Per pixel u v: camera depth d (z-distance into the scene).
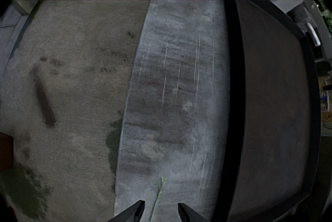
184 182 0.160
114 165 0.891
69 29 0.876
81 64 0.891
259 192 0.189
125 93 0.959
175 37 0.176
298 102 0.244
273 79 0.219
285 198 0.211
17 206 0.582
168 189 0.155
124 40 0.990
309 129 0.257
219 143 0.178
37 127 0.759
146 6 1.066
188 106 0.171
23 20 0.736
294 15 0.298
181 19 0.182
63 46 0.857
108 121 0.912
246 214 0.179
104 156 0.880
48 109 0.798
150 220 0.140
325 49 0.708
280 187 0.207
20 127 0.709
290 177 0.219
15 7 0.581
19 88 0.727
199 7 0.194
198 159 0.168
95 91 0.905
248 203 0.181
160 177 0.154
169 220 0.150
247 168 0.183
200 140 0.171
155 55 0.166
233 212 0.172
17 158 0.669
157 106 0.161
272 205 0.197
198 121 0.172
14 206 0.568
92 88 0.901
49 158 0.763
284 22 0.252
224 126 0.182
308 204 0.930
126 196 0.141
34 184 0.689
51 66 0.823
